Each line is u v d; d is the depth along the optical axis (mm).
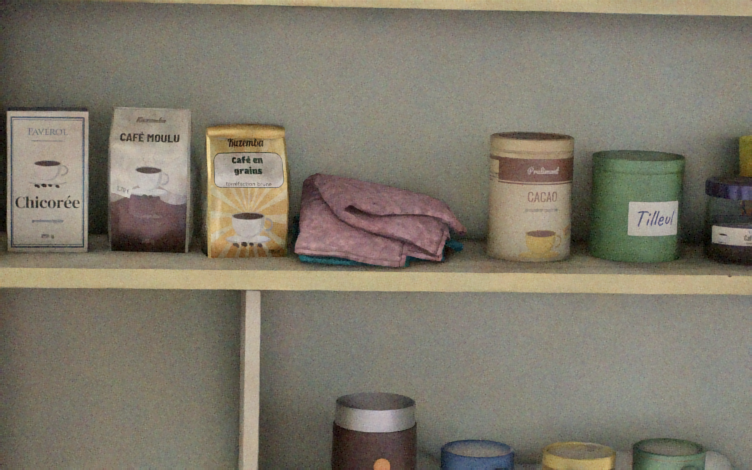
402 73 2364
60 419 2392
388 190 2281
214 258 2214
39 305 2369
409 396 2423
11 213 2213
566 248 2263
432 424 2431
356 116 2367
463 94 2373
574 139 2264
